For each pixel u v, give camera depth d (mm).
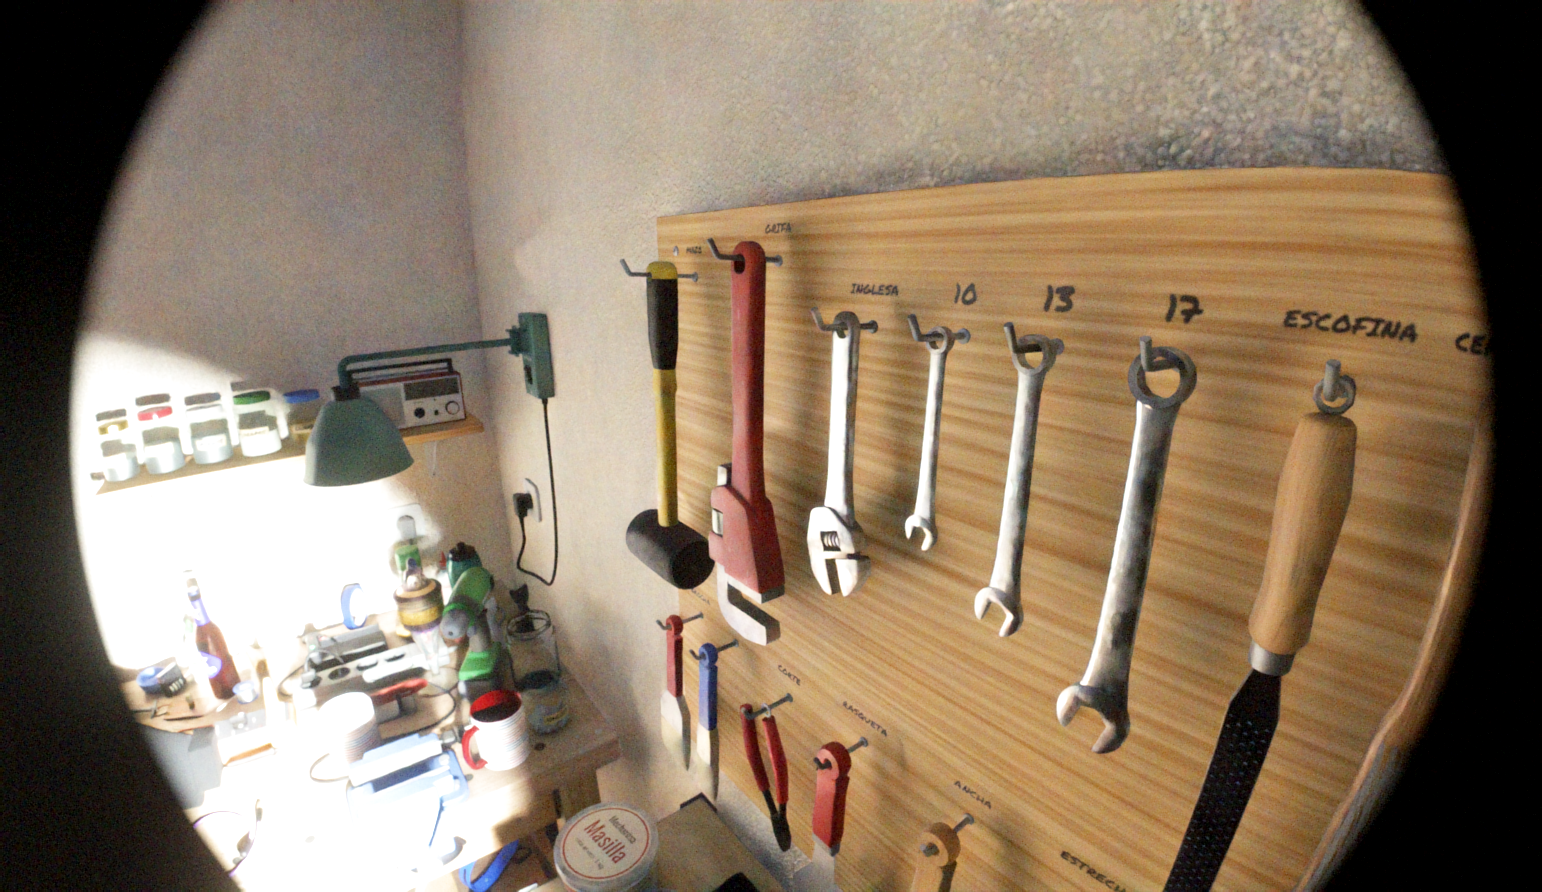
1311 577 218
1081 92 324
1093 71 316
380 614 1344
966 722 429
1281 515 224
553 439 1121
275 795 823
